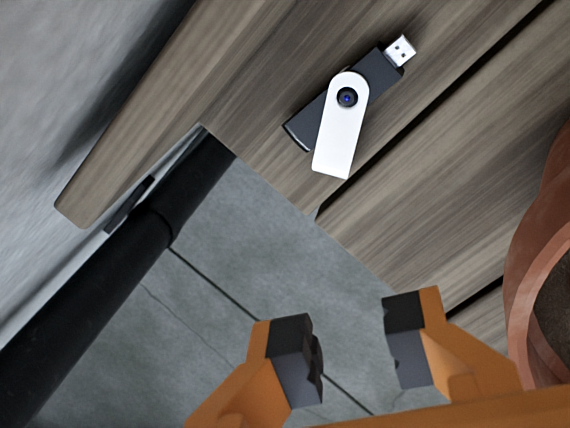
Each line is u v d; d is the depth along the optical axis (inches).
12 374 21.98
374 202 14.32
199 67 8.14
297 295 59.39
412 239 14.54
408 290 15.27
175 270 61.71
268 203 55.11
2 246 11.51
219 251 59.15
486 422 3.88
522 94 12.31
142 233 30.56
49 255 19.92
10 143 7.06
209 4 7.69
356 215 14.60
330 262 56.55
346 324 59.63
